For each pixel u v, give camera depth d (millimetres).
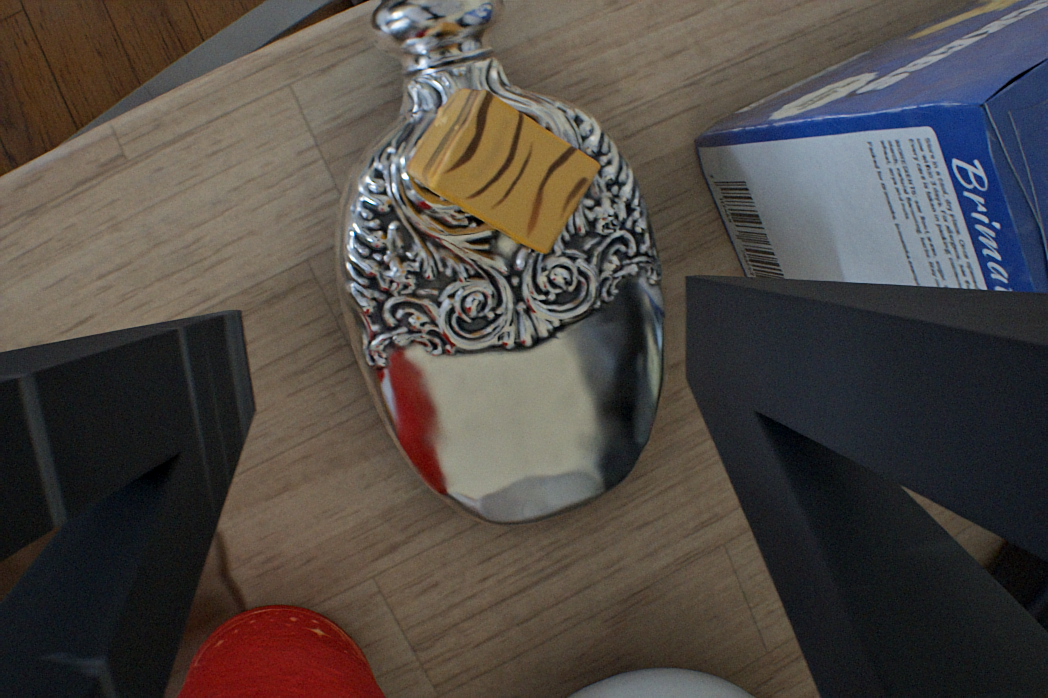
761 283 78
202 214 243
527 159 193
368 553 265
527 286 232
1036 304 53
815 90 238
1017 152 154
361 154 235
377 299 227
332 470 260
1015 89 152
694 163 271
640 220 239
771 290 72
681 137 270
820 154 205
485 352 235
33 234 233
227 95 240
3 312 234
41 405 55
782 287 74
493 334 234
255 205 246
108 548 68
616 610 285
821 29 275
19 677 60
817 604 67
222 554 255
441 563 270
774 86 274
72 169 233
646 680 253
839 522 68
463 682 277
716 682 257
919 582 63
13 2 975
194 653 257
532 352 239
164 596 71
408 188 218
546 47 257
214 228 244
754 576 294
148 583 68
